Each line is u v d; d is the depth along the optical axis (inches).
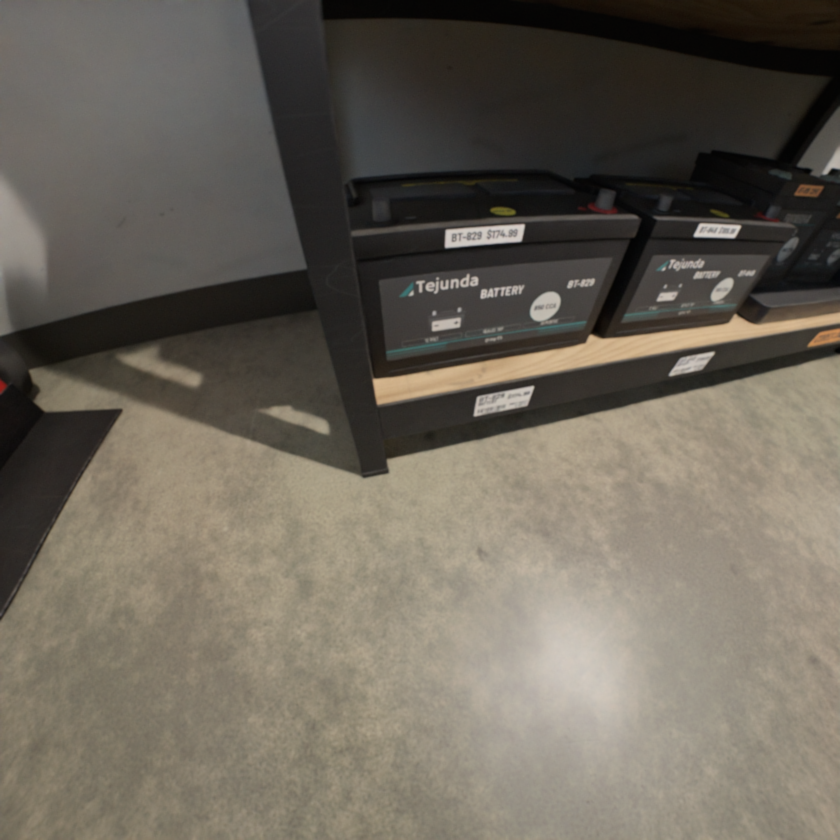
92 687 11.11
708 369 18.77
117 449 19.19
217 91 16.16
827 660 11.21
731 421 20.34
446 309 13.55
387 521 16.36
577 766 9.92
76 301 22.37
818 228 20.01
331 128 6.51
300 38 5.16
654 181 17.10
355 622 13.38
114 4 12.37
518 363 16.40
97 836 8.45
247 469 18.33
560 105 20.87
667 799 9.02
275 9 4.73
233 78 15.91
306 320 27.99
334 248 8.58
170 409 21.40
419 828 8.94
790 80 21.35
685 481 17.49
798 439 19.22
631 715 10.83
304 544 15.58
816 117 22.92
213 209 21.01
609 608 13.49
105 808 8.84
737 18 14.43
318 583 14.41
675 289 15.88
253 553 15.24
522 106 20.57
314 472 18.21
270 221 22.71
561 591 14.06
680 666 11.77
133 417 20.95
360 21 15.34
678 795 9.06
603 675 11.83
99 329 24.48
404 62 17.39
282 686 11.76
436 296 12.96
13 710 10.36
